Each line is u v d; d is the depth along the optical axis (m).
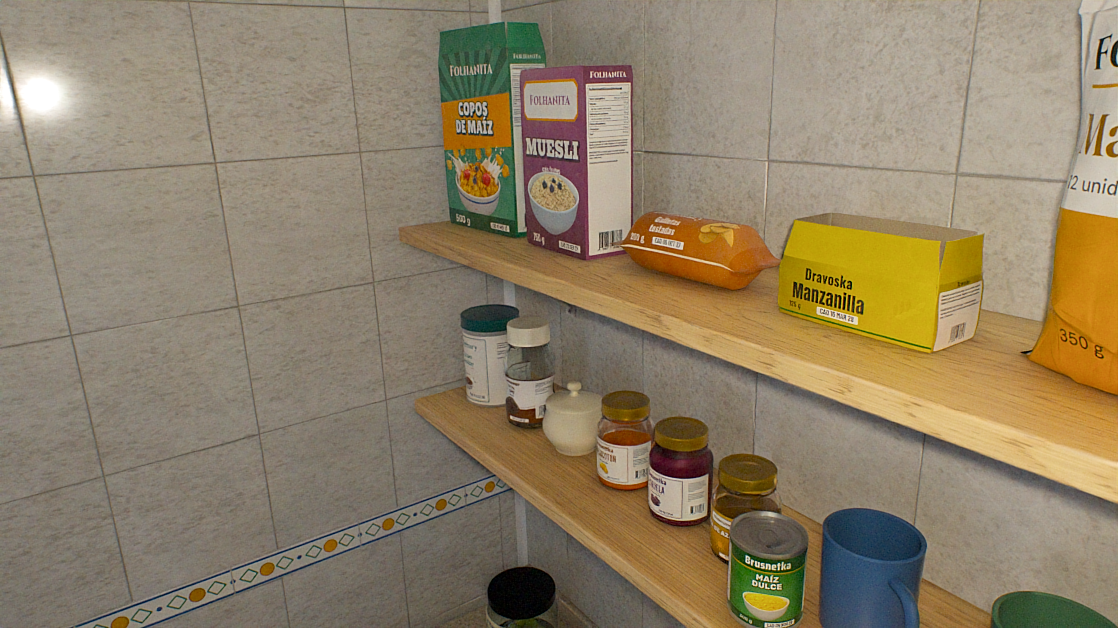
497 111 0.955
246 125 0.993
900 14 0.637
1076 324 0.445
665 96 0.890
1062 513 0.605
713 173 0.849
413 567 1.305
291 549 1.163
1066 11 0.538
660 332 0.643
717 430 0.924
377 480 1.225
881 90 0.664
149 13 0.904
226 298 1.026
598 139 0.809
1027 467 0.407
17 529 0.944
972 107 0.603
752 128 0.791
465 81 1.001
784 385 0.821
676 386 0.973
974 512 0.667
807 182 0.746
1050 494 0.610
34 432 0.931
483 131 0.990
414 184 1.148
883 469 0.736
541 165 0.883
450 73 1.028
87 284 0.928
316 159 1.055
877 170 0.682
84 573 1.000
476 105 0.991
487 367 1.118
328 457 1.166
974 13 0.589
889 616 0.607
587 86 0.788
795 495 0.838
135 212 0.941
